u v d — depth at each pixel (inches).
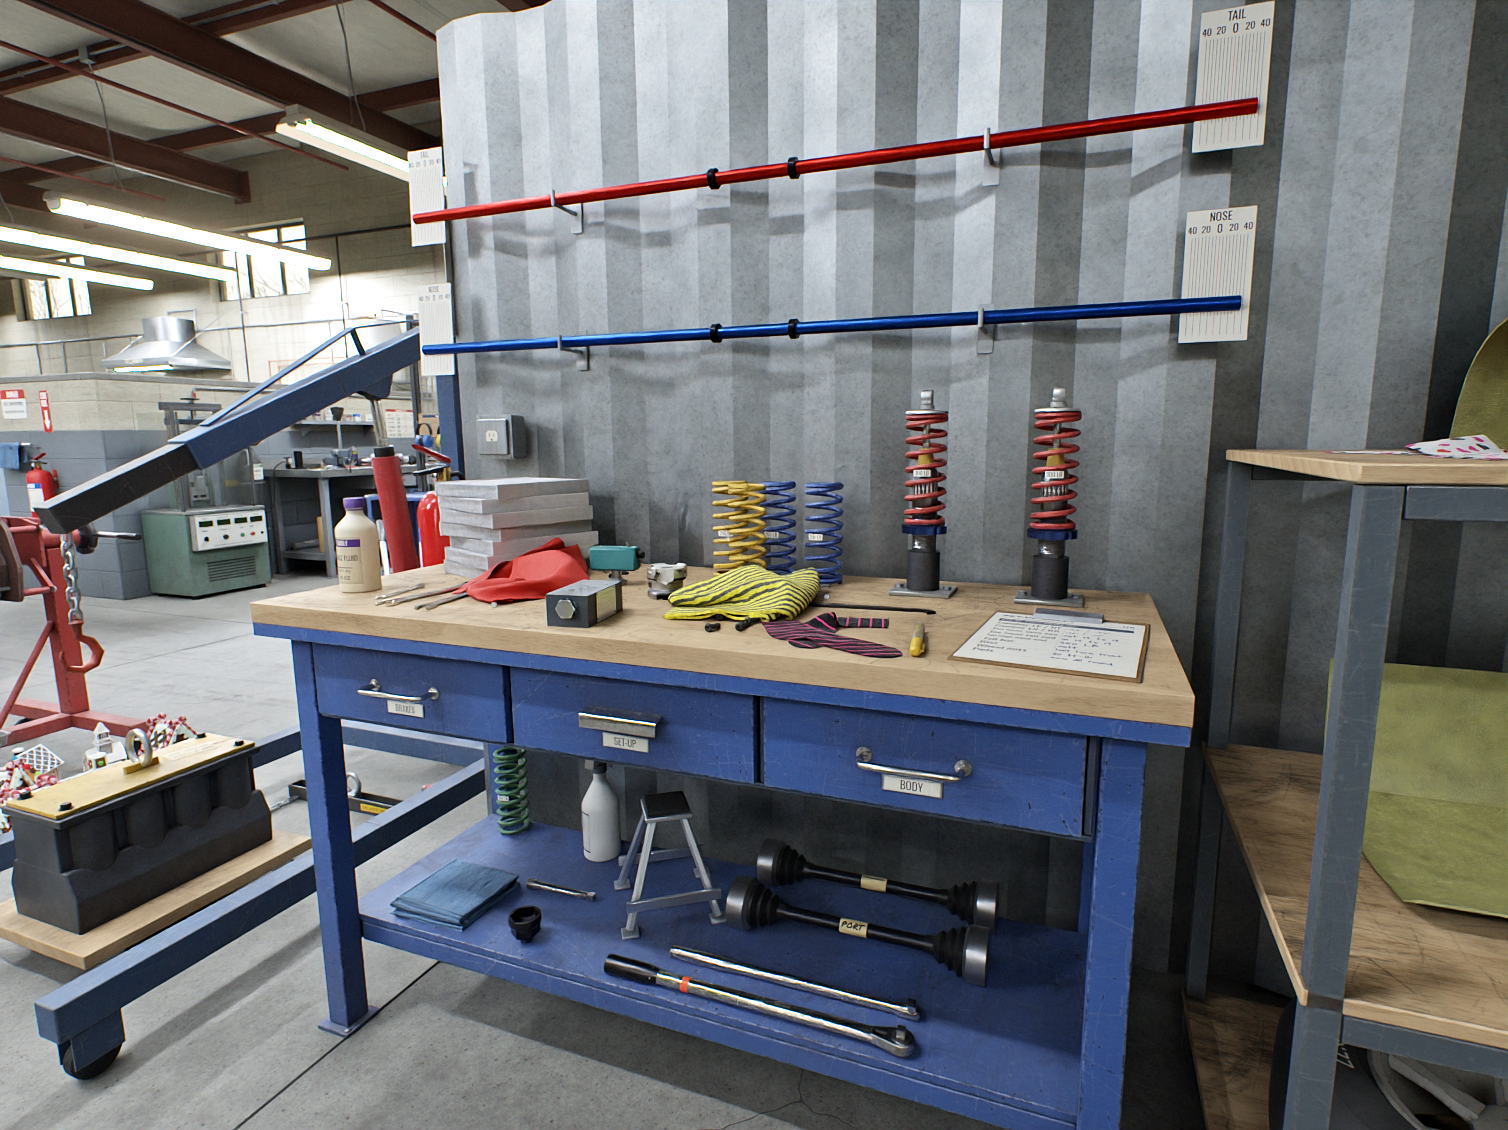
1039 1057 47.04
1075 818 38.29
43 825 65.41
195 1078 56.80
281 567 268.17
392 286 330.48
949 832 66.68
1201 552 56.14
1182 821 59.32
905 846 68.72
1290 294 52.84
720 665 42.78
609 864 68.61
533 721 49.53
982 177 57.99
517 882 65.42
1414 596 52.17
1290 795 47.70
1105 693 35.82
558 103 69.68
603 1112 53.71
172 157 325.45
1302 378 53.29
